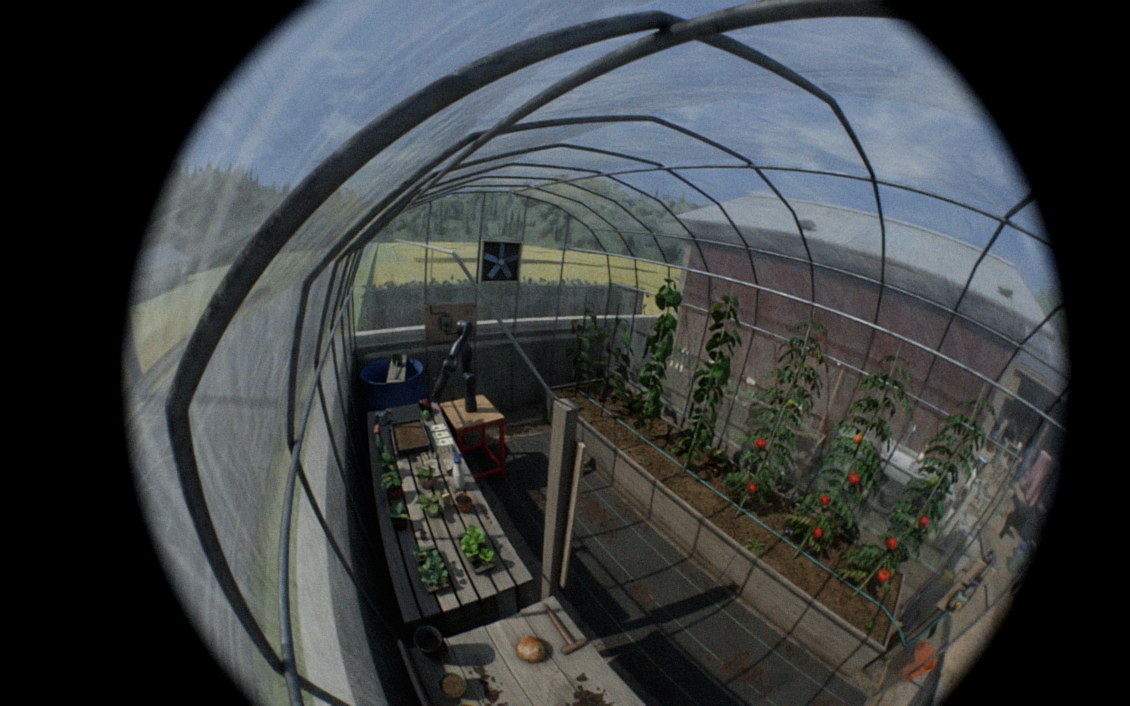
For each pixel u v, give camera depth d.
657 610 1.753
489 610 1.310
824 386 3.334
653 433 3.181
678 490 2.417
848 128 0.423
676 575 2.033
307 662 0.374
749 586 1.790
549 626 0.950
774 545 1.905
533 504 2.548
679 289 4.955
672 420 3.525
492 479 2.740
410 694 0.803
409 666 0.617
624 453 2.746
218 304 0.081
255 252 0.087
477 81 0.117
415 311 3.078
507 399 3.885
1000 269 1.772
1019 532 1.548
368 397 2.280
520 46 0.116
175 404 0.070
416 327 2.932
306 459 1.046
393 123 0.105
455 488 1.633
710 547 2.059
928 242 2.597
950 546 1.679
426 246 0.818
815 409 3.458
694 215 4.503
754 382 4.000
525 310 3.889
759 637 1.516
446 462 1.791
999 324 1.448
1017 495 2.368
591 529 2.386
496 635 0.875
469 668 0.731
